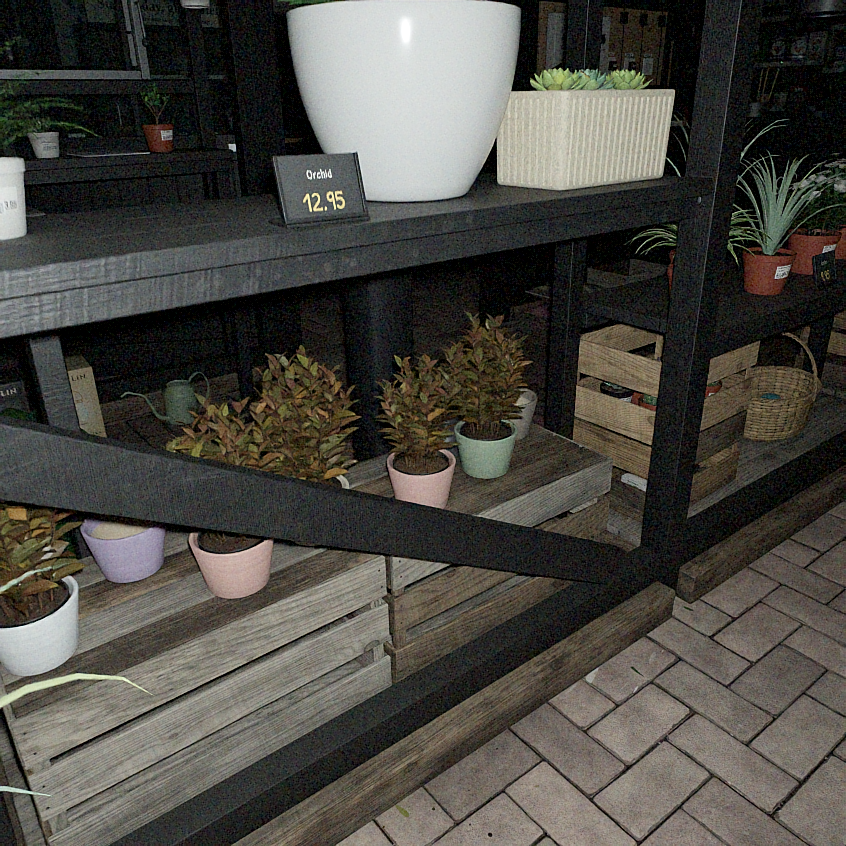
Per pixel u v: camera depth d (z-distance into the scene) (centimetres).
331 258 91.3
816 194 167.9
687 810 122.8
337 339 373.0
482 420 145.1
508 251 380.3
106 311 76.7
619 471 211.3
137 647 103.6
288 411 121.4
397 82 95.2
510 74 103.8
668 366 151.3
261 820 111.9
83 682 97.4
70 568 98.8
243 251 81.8
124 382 278.8
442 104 97.6
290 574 119.1
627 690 148.0
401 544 112.1
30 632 94.4
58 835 100.6
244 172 283.2
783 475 199.1
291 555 124.1
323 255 90.4
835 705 143.4
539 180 120.6
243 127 276.1
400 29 92.0
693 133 133.8
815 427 239.5
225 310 295.4
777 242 175.4
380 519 107.8
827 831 118.9
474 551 123.6
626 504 188.8
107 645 104.1
